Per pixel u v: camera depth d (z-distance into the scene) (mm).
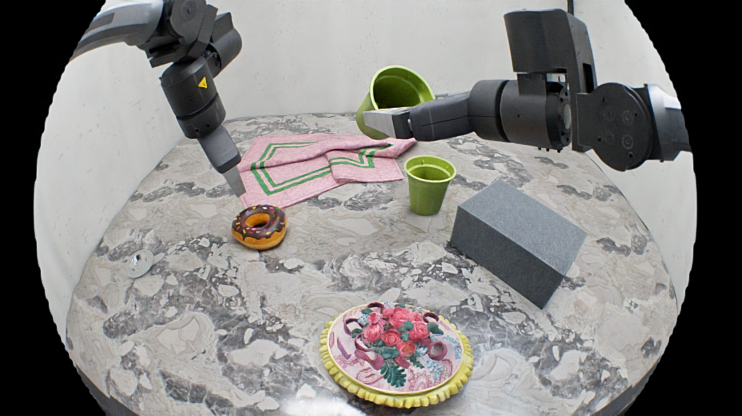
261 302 415
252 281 445
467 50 855
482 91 241
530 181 671
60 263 322
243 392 301
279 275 457
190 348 340
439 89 942
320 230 539
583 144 163
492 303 409
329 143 730
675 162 362
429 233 532
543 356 327
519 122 215
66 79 254
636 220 544
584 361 303
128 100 573
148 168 716
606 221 546
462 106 251
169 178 693
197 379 303
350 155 729
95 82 406
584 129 159
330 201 606
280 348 358
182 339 349
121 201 589
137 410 228
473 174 689
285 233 533
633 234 504
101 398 178
